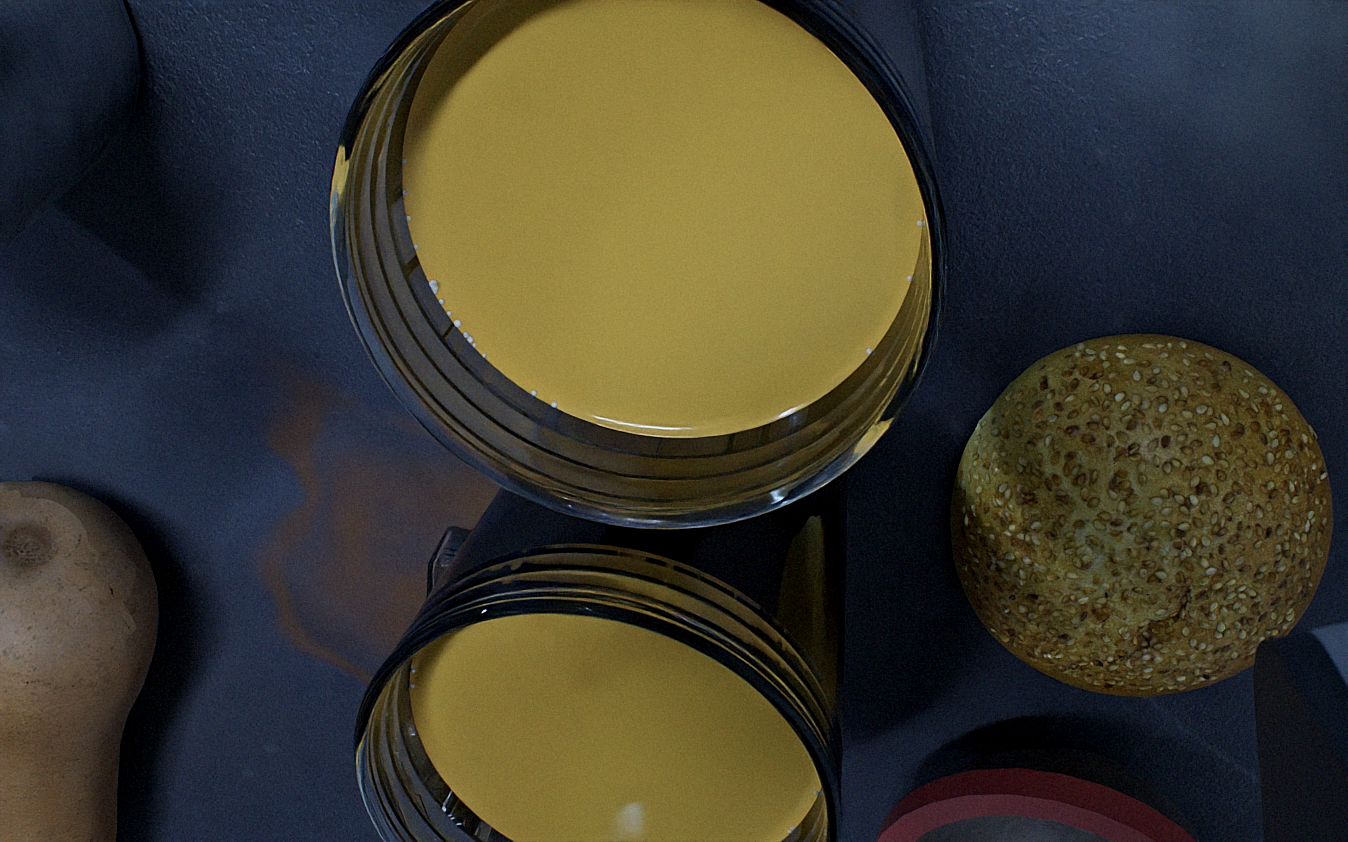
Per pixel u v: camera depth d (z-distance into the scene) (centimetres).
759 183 18.8
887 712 34.5
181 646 37.7
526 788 24.9
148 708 39.1
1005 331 29.3
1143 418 26.7
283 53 29.1
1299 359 28.4
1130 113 26.7
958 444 30.7
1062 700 33.5
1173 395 26.7
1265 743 6.0
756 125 18.5
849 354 19.8
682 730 23.6
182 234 31.6
